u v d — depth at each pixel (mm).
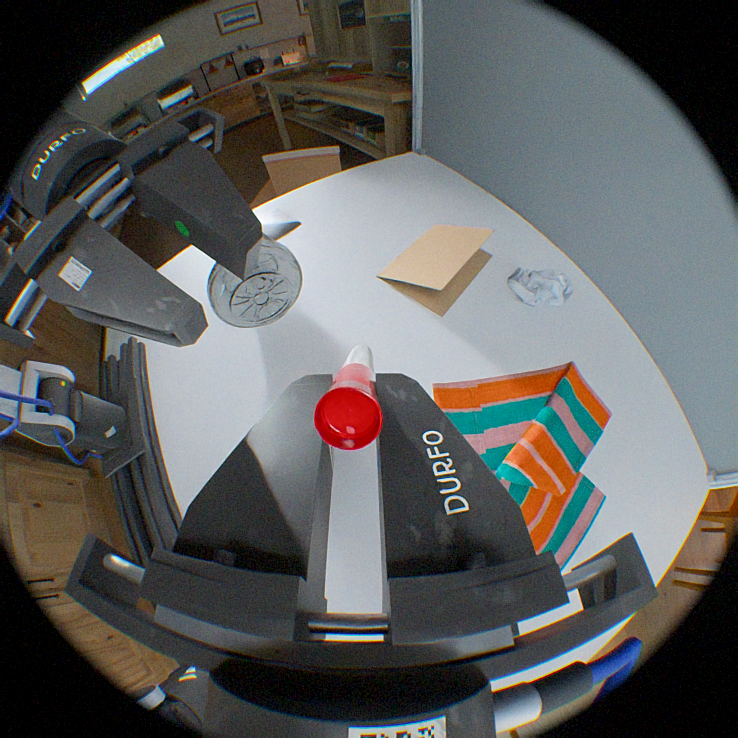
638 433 275
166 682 108
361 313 392
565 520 251
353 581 254
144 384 365
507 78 252
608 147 206
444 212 475
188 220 83
